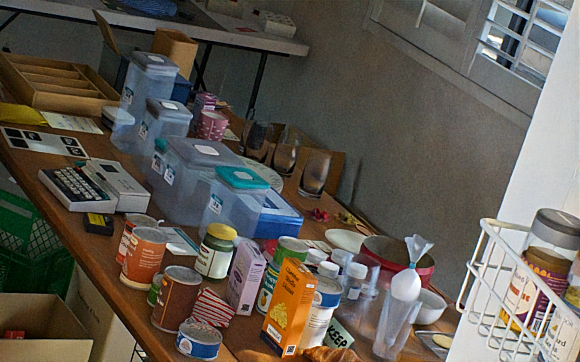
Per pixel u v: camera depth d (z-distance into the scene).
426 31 5.145
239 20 5.819
